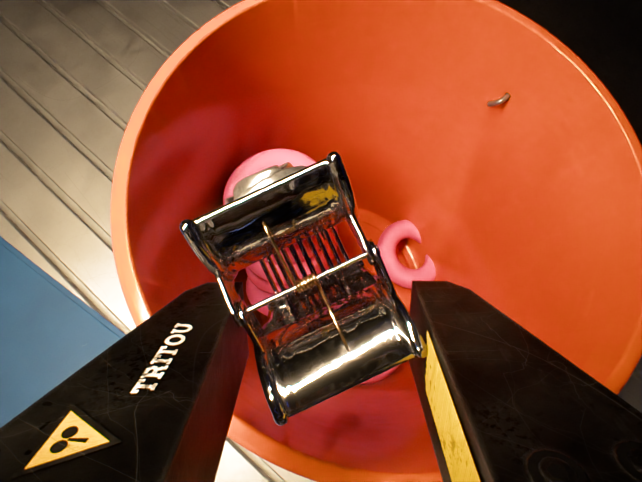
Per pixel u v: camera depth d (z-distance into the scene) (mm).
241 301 106
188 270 243
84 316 427
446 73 279
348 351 100
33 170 488
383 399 289
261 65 257
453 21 246
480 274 343
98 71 522
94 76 520
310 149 366
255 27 231
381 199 445
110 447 66
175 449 65
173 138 223
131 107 509
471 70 268
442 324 98
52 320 423
